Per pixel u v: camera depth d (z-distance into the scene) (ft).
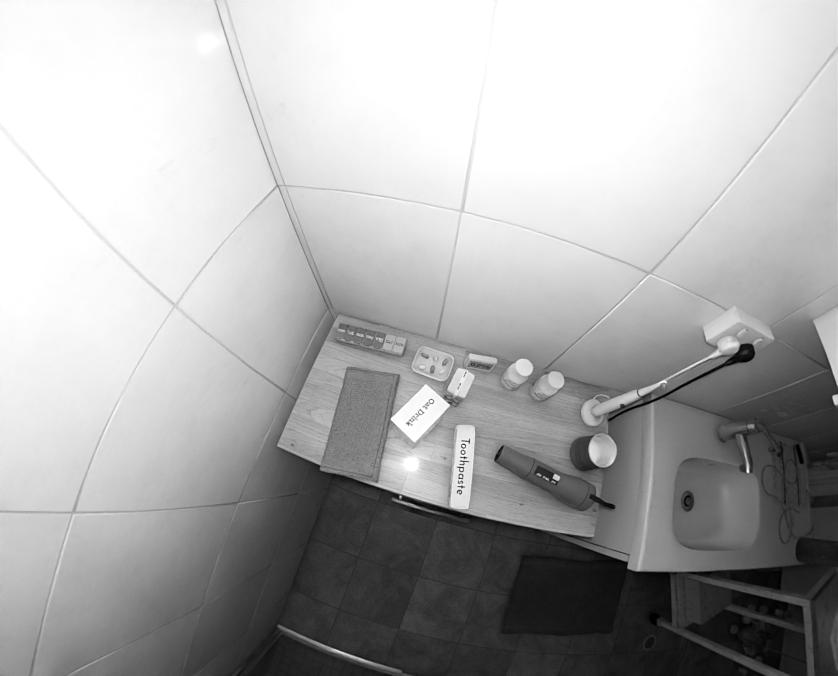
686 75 0.392
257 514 2.034
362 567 3.507
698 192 0.656
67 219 0.450
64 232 0.454
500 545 3.645
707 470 1.846
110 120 0.444
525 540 3.660
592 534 1.607
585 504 1.551
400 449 1.955
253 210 1.241
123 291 0.713
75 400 0.587
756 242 0.647
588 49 0.470
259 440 1.890
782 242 0.571
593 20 0.395
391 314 2.248
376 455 1.892
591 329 1.584
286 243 1.606
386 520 3.863
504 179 0.976
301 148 1.087
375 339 2.270
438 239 1.392
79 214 0.484
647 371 1.724
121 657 0.584
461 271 1.552
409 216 1.311
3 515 0.304
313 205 1.413
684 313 1.146
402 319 2.264
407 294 1.929
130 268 0.717
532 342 1.946
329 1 0.510
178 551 1.123
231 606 1.710
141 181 0.639
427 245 1.455
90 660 0.426
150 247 0.771
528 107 0.699
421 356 2.275
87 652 0.429
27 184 0.308
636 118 0.577
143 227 0.715
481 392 2.152
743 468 1.354
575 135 0.719
